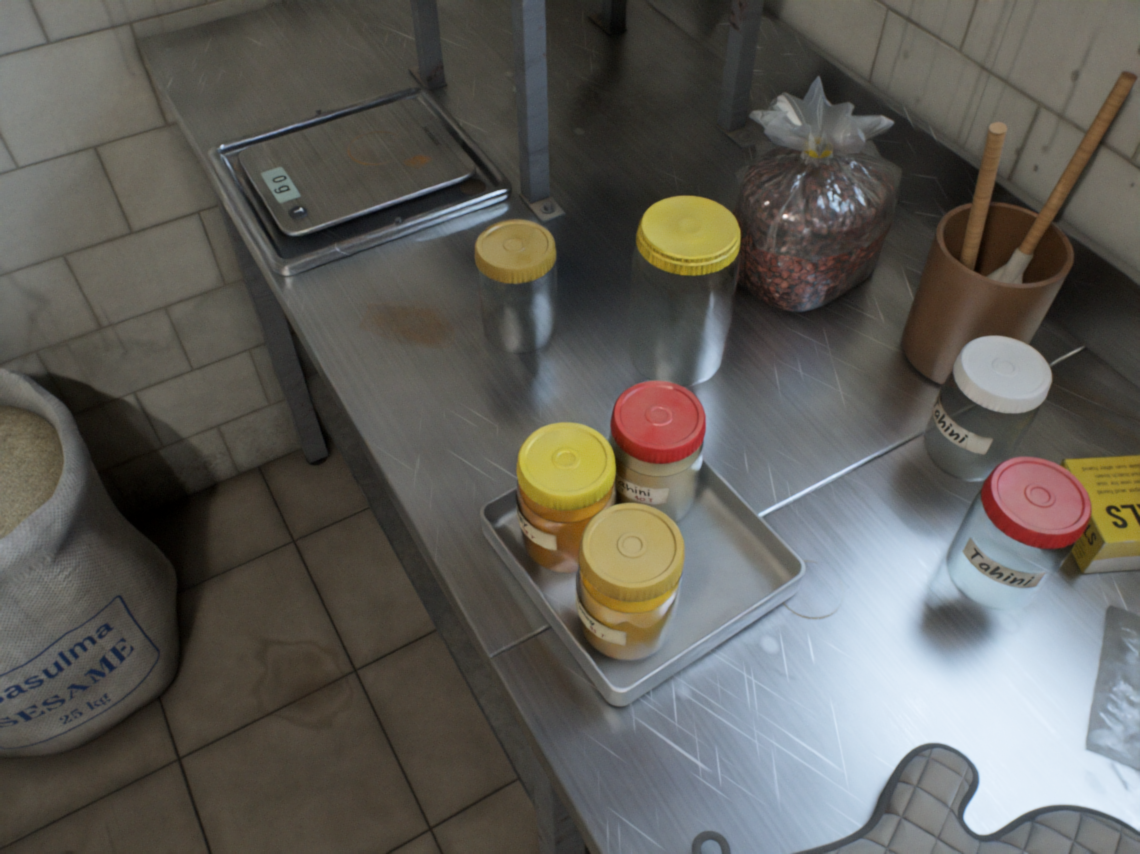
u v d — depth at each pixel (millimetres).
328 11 1319
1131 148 816
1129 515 745
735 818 645
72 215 1392
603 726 685
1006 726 685
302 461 1942
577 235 1023
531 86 944
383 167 1060
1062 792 656
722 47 1228
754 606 712
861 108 1055
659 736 680
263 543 1820
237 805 1516
